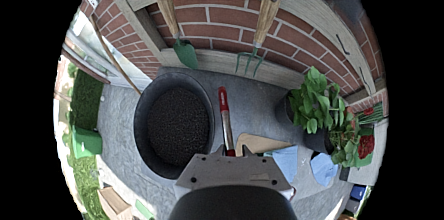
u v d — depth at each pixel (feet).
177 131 1.153
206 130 1.129
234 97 1.405
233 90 1.422
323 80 0.631
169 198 3.547
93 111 3.908
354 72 0.553
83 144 1.896
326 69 0.932
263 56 1.258
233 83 1.439
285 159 1.160
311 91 0.641
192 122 1.147
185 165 1.065
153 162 0.943
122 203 2.823
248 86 1.431
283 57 1.144
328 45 0.614
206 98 1.012
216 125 1.343
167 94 1.182
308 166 1.196
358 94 0.684
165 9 0.451
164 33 1.093
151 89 1.060
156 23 0.913
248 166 0.391
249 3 0.645
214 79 1.452
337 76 0.890
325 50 0.697
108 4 0.328
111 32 0.802
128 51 1.411
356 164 1.088
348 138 0.463
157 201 3.473
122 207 2.549
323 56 0.788
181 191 0.263
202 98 1.143
